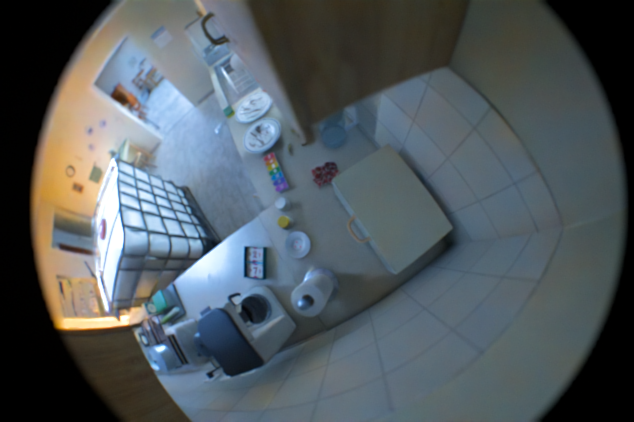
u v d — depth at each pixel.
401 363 0.238
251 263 0.750
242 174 1.924
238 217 1.812
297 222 0.782
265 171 0.860
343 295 0.690
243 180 1.904
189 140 2.248
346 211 0.766
